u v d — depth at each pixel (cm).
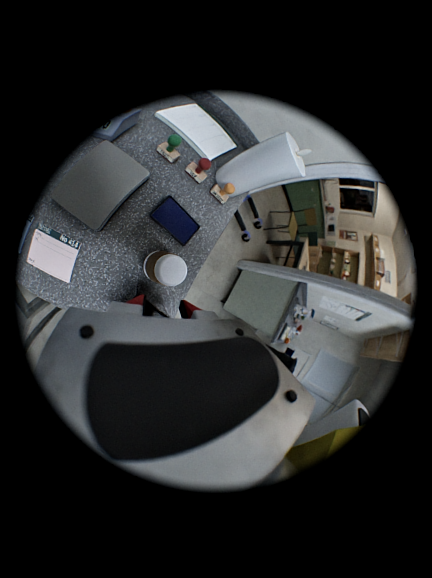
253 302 124.3
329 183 121.6
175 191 18.7
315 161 15.1
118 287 18.2
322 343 164.8
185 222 21.8
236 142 20.1
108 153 6.4
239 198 28.9
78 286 12.9
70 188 5.3
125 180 11.2
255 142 18.5
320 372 149.7
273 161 11.8
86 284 13.9
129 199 14.3
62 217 7.2
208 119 11.1
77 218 9.4
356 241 155.0
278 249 228.2
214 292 148.2
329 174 15.4
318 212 174.1
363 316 61.1
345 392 88.8
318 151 11.3
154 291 23.2
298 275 93.7
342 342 136.4
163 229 20.4
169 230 20.5
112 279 17.1
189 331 5.6
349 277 152.9
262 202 154.3
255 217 142.1
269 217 176.7
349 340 127.2
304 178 22.9
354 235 160.2
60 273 9.7
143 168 11.9
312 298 110.9
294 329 143.6
